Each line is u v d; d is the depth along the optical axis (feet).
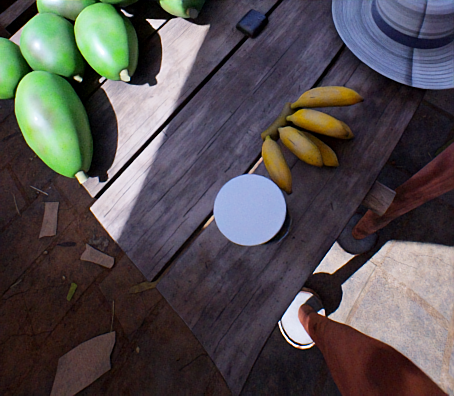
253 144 1.834
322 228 1.508
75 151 1.614
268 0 2.484
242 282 1.372
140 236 1.536
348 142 1.782
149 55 2.279
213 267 1.424
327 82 2.028
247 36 2.338
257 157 1.792
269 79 2.085
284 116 1.777
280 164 1.479
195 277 1.397
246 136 1.867
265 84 2.066
